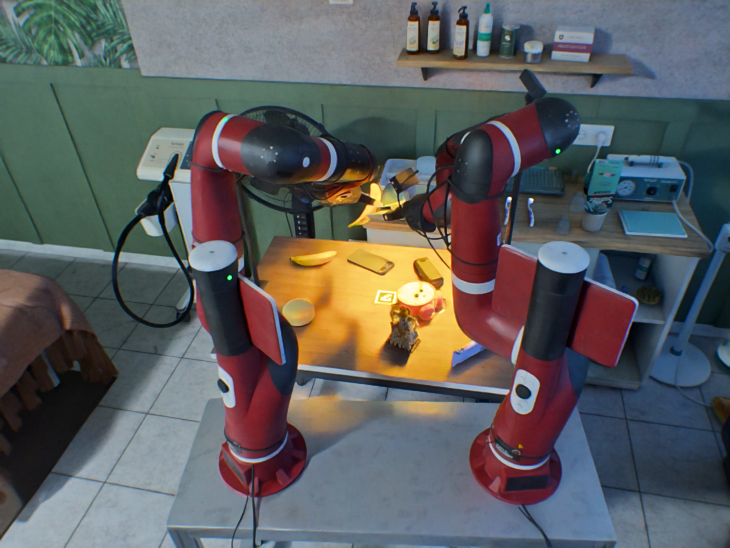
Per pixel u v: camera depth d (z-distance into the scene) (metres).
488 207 0.994
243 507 1.252
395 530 1.200
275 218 2.774
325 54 2.219
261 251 2.927
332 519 1.224
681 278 2.017
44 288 2.118
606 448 2.203
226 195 1.133
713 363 2.525
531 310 1.002
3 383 1.961
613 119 2.149
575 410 1.428
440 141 2.348
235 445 1.221
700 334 2.658
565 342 1.028
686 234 1.919
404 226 2.039
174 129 2.462
